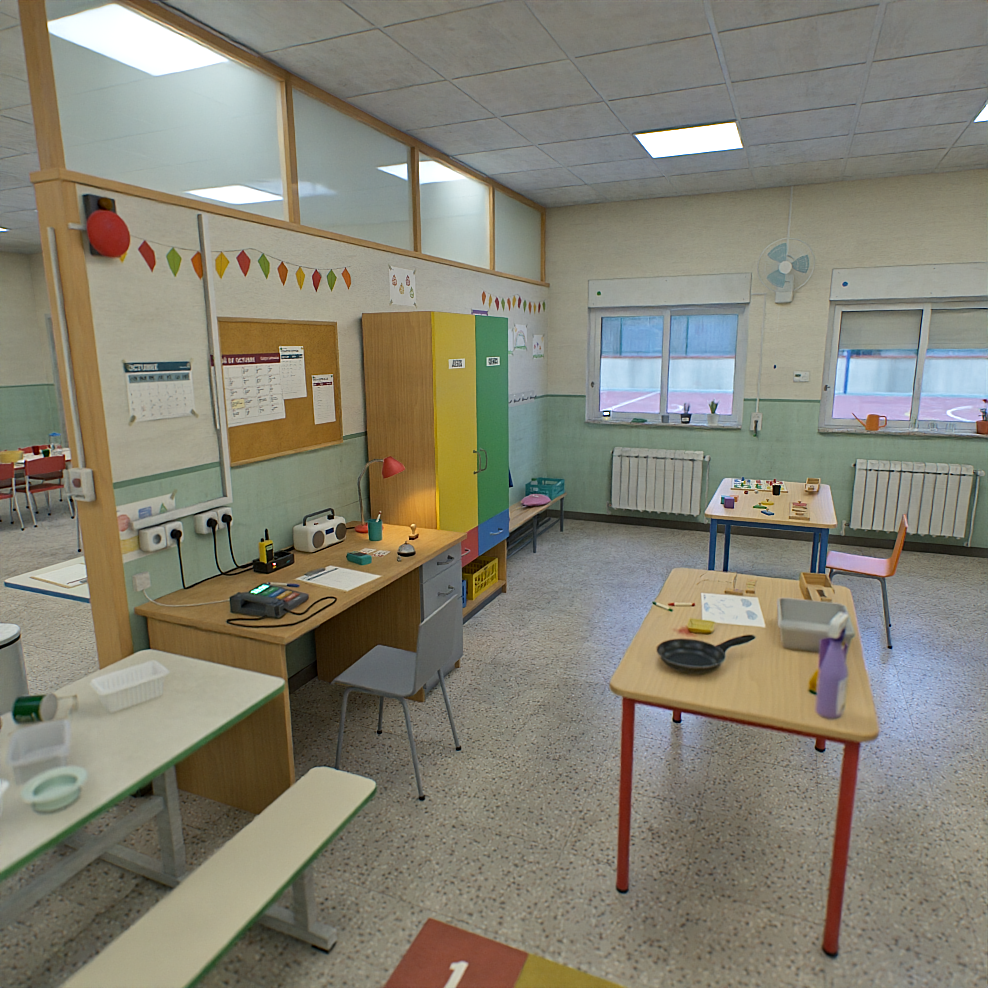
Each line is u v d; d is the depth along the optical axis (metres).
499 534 4.553
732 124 3.935
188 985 1.434
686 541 6.010
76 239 2.254
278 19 2.651
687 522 6.357
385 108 3.653
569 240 6.299
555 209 6.295
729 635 2.344
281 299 3.170
